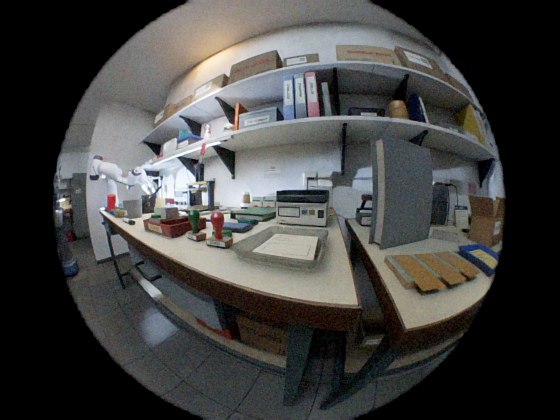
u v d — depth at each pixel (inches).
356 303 4.01
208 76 40.82
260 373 18.89
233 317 9.43
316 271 6.57
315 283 5.57
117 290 31.43
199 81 42.61
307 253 8.13
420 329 2.82
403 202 11.59
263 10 18.93
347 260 7.47
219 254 8.43
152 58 26.82
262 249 8.81
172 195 50.91
